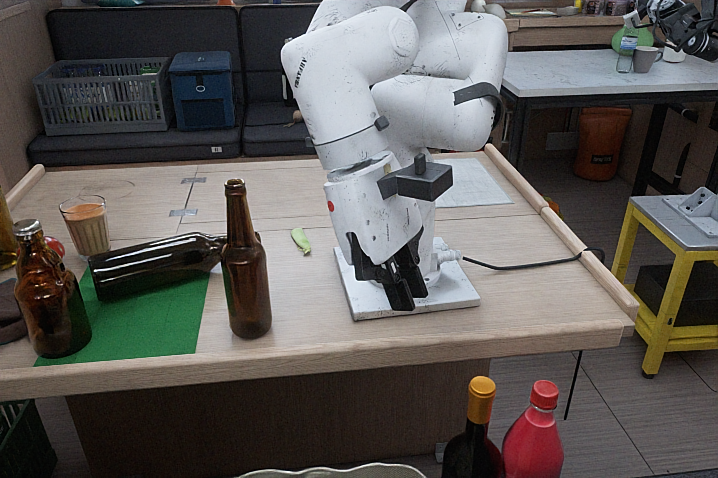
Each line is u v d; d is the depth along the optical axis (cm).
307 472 53.5
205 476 145.0
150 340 80.7
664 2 150.8
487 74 74.6
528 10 278.6
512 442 72.3
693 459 150.1
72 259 100.0
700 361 183.3
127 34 263.3
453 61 78.7
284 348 76.6
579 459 150.1
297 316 85.7
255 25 268.6
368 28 57.5
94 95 248.2
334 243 104.8
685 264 155.9
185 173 133.7
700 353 186.6
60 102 230.4
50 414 164.1
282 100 285.4
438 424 146.6
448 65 79.4
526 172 319.9
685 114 252.9
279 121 253.2
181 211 116.0
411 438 147.8
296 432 141.6
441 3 80.7
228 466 144.3
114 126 237.6
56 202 120.1
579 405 166.8
